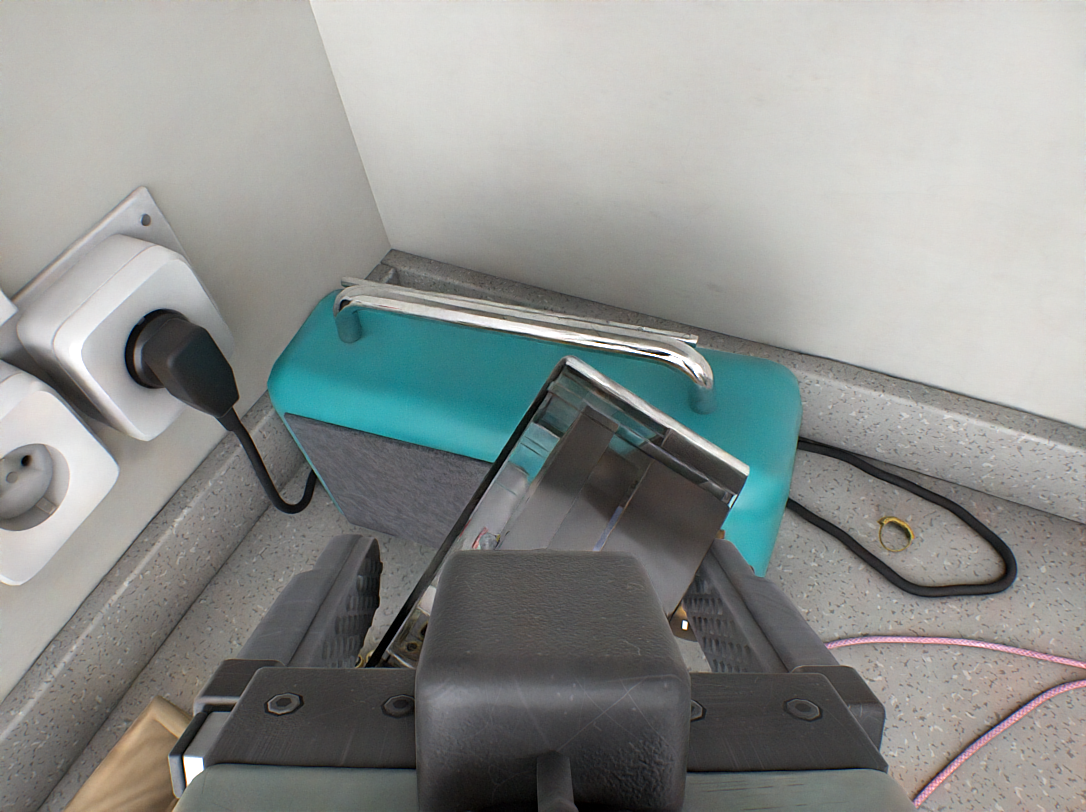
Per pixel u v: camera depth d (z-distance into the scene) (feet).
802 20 1.020
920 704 1.215
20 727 1.211
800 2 1.003
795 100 1.113
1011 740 1.157
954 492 1.449
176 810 0.230
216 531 1.522
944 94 0.998
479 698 0.211
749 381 1.042
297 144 1.502
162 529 1.411
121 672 1.392
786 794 0.239
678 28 1.117
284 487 1.685
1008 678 1.217
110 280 1.085
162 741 1.181
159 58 1.170
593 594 0.257
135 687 1.426
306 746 0.265
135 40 1.122
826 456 1.542
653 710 0.211
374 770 0.251
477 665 0.215
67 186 1.098
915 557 1.378
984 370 1.303
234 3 1.264
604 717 0.211
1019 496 1.392
